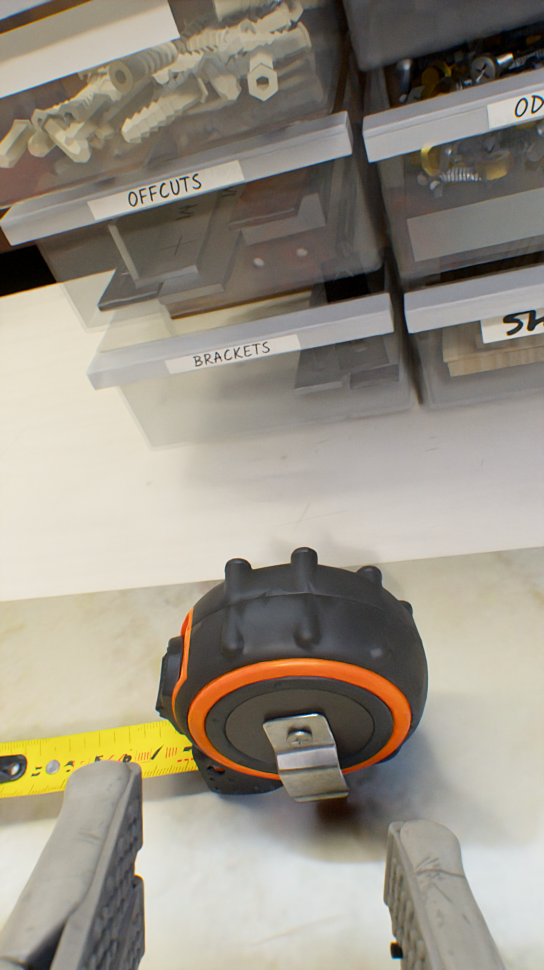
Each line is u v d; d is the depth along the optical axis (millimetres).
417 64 296
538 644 220
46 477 365
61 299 524
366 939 177
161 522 314
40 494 356
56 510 343
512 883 177
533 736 201
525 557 244
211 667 173
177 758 221
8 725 258
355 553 269
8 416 422
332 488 298
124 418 383
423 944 119
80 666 268
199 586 279
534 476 270
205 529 303
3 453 394
